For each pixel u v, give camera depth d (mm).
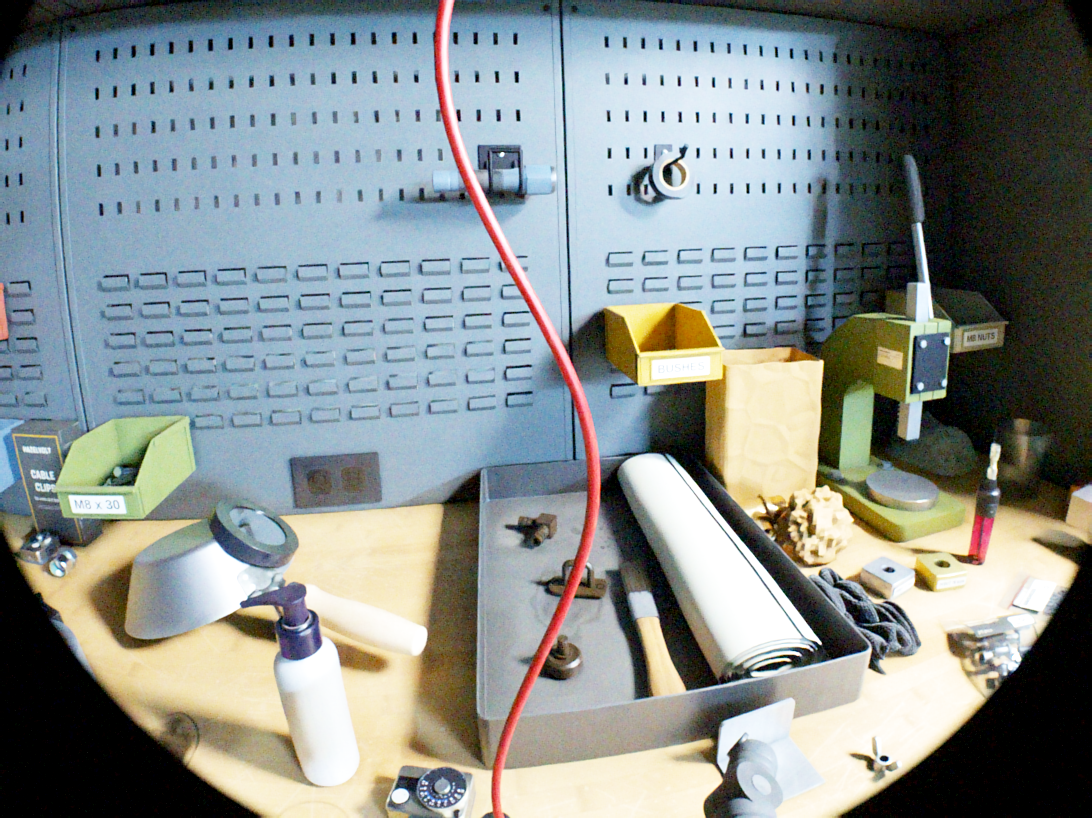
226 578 437
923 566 485
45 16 536
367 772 316
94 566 529
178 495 650
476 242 684
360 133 645
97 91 635
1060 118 605
